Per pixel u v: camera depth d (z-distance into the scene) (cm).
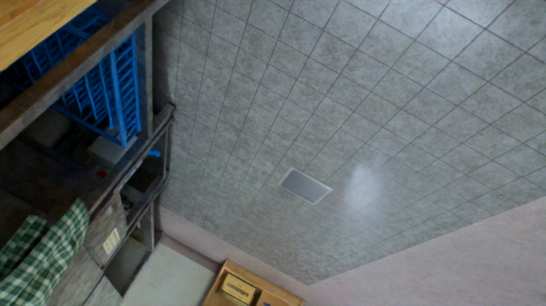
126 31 78.6
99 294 186.1
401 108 97.2
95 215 123.0
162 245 309.8
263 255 245.3
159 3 85.8
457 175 107.7
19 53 54.9
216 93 127.1
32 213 117.7
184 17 105.0
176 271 302.6
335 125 113.8
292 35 93.8
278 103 117.2
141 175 225.1
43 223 78.6
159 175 195.4
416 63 84.8
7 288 68.5
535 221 108.5
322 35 89.9
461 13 71.7
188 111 144.0
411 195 124.9
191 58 118.1
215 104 132.5
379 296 213.4
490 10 69.0
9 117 60.3
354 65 92.9
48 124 172.2
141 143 131.6
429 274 164.7
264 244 227.3
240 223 216.4
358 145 116.5
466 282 155.9
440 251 145.2
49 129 175.2
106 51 75.3
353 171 128.4
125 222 168.0
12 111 60.9
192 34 109.2
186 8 102.0
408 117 98.6
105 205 125.8
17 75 118.4
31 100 62.9
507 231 117.8
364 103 101.5
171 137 167.7
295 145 131.2
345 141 117.7
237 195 186.7
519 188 101.1
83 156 224.9
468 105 87.5
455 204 118.5
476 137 93.9
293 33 93.2
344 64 94.0
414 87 90.2
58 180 125.3
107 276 286.1
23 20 52.3
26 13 52.1
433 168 109.8
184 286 298.6
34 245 79.8
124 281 287.8
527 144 88.7
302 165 139.4
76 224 82.4
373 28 82.5
